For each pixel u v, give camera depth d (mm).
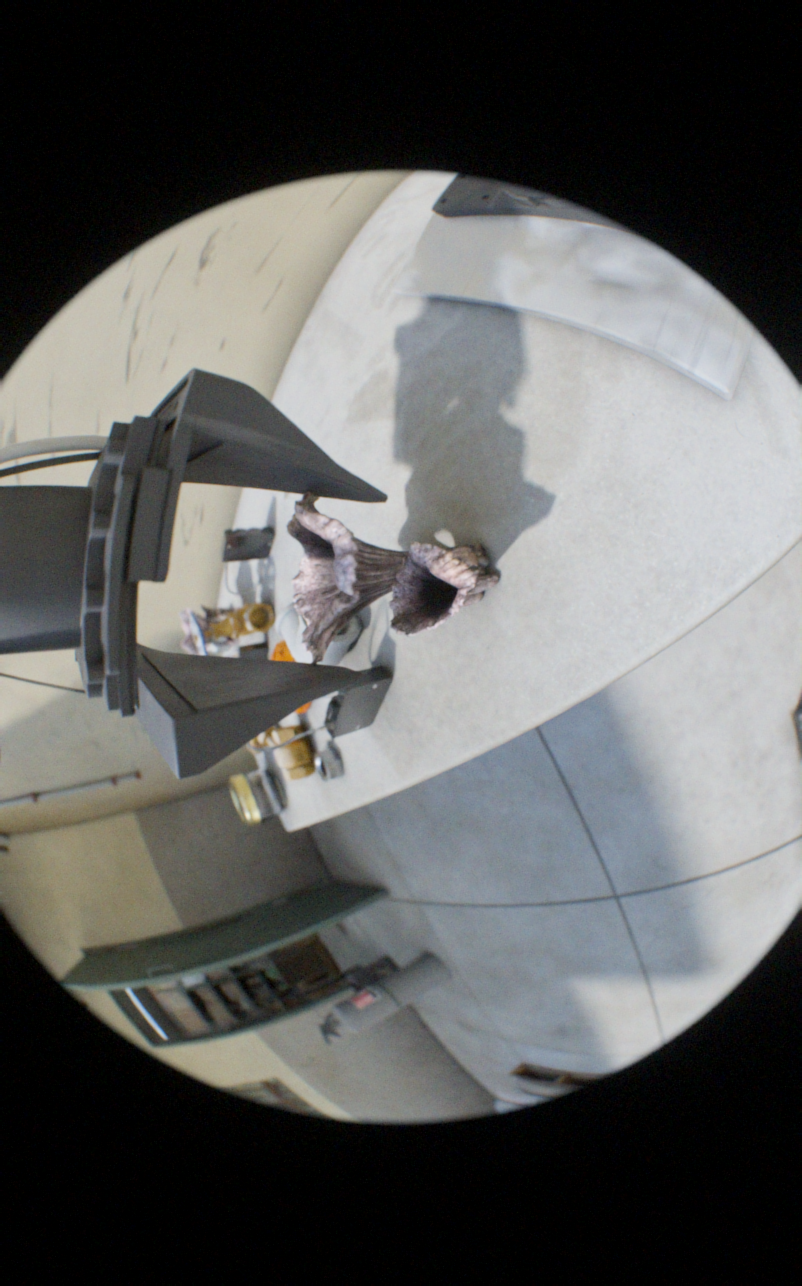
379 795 313
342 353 244
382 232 170
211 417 79
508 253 106
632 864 698
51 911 1119
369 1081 1316
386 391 216
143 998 2648
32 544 64
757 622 452
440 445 193
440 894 1346
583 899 817
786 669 406
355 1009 1145
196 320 224
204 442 85
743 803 479
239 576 517
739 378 65
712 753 546
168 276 155
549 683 170
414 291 161
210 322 235
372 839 1701
